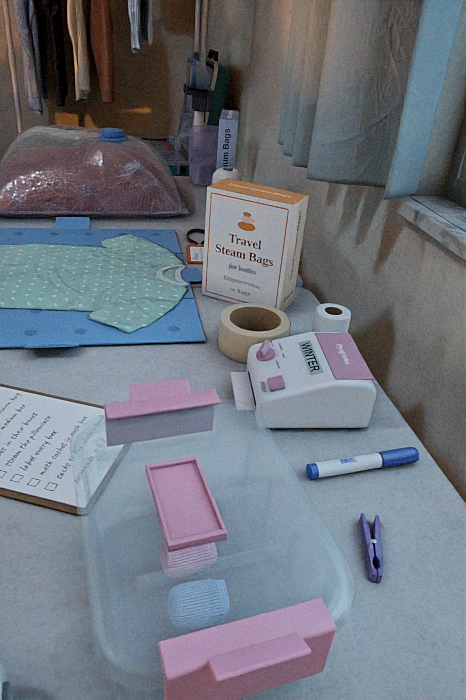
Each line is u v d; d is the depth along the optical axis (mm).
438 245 933
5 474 571
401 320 1063
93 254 1055
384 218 1111
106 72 2561
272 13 1767
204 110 1749
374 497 589
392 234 1082
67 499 549
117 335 820
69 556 499
